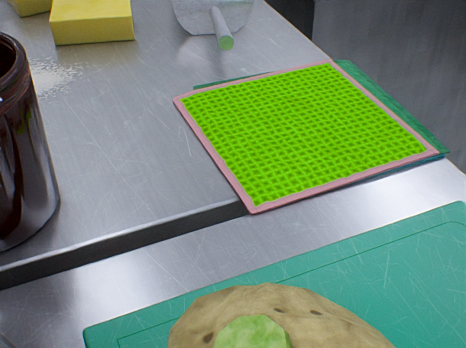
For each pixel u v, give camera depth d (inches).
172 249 19.15
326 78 27.08
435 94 55.15
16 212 18.44
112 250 19.96
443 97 55.80
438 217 19.33
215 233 19.73
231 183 21.46
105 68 28.04
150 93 26.39
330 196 21.23
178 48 29.67
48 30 31.00
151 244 19.34
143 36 30.62
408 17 48.49
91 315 17.11
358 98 25.80
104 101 25.84
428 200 21.14
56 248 19.11
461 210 19.60
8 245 18.83
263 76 27.14
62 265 19.40
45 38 30.30
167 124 24.56
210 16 29.42
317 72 27.48
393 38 49.22
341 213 20.56
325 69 27.71
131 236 19.95
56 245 19.21
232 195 21.20
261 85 26.53
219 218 21.26
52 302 17.45
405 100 54.14
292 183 21.40
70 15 29.25
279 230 19.88
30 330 16.69
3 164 17.30
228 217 21.43
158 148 23.28
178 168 22.34
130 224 20.00
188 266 18.60
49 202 19.80
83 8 29.86
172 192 21.29
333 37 46.86
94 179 21.78
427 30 50.09
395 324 16.06
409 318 16.22
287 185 21.32
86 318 17.03
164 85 26.93
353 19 46.55
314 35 46.07
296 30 31.39
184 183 21.68
